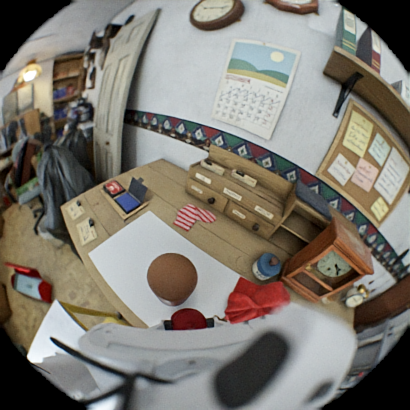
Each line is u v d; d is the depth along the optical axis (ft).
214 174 1.725
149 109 2.264
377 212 0.819
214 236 1.532
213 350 0.210
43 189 1.273
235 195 1.574
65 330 0.375
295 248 1.553
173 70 1.562
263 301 0.871
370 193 0.858
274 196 1.649
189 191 1.957
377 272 0.887
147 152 2.942
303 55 0.635
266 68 0.981
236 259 1.352
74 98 4.235
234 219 1.736
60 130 4.383
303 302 0.985
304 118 1.101
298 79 0.875
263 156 1.639
